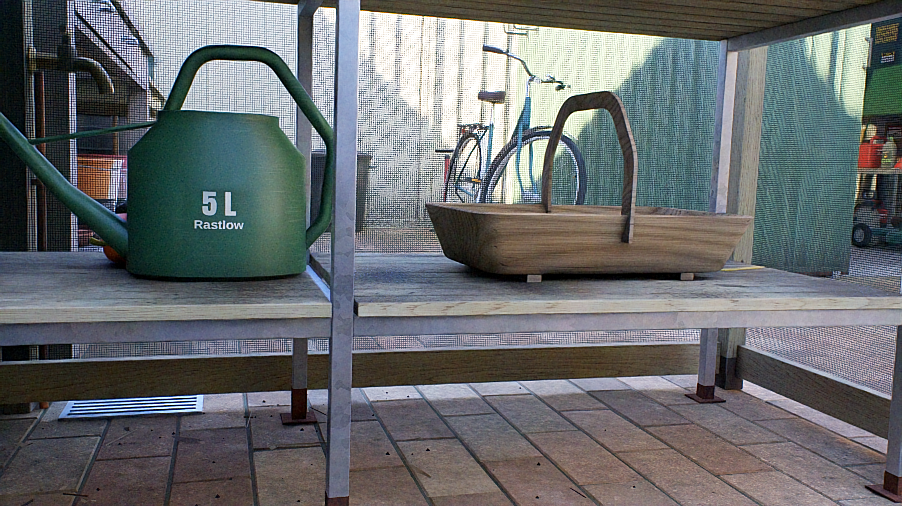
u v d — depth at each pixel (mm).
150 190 1047
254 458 1269
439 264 1348
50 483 1146
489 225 1107
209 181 1043
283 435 1373
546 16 1432
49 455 1251
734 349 1758
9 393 1399
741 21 1425
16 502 1082
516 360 1648
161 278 1059
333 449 965
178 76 1087
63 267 1160
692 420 1540
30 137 1388
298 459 1267
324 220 1156
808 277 1347
